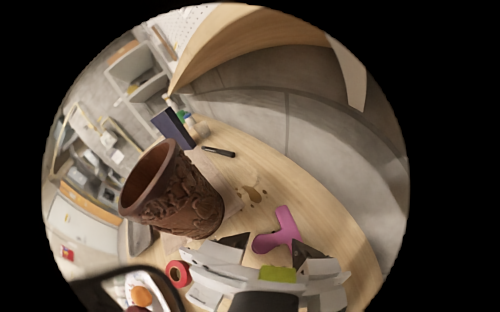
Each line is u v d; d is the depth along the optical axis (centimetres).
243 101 21.4
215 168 28.0
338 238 10.4
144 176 15.4
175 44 11.1
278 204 18.0
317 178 16.7
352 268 6.0
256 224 17.7
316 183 16.8
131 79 50.1
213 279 6.5
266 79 11.5
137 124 101.6
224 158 29.1
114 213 166.2
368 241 6.1
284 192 18.7
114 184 198.4
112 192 176.4
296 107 11.6
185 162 11.8
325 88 5.3
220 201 19.6
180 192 10.9
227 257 8.8
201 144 37.9
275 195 19.0
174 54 16.2
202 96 38.3
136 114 51.3
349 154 7.8
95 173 127.7
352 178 8.7
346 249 8.6
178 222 12.3
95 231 110.3
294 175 19.5
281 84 10.3
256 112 20.8
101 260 84.8
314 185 16.8
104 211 140.6
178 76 11.7
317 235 12.6
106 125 71.3
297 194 17.5
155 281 16.6
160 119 27.3
